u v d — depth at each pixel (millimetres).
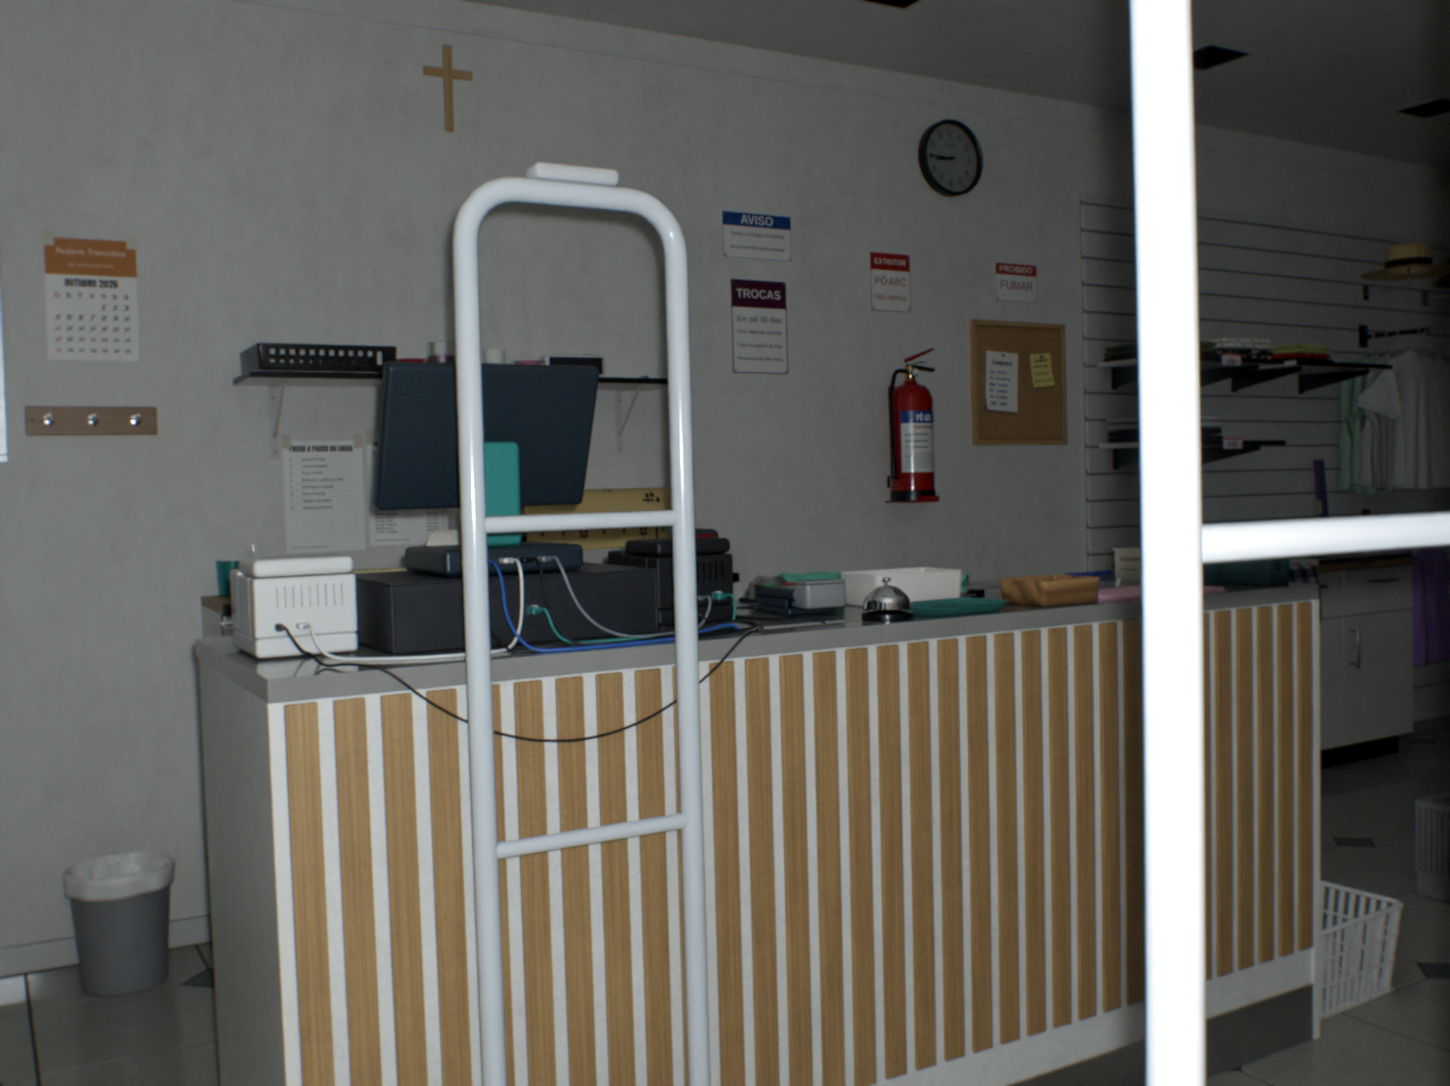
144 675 3346
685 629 1832
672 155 4072
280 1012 1651
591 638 1998
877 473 4479
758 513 4248
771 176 4251
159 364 3351
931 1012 2154
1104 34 4149
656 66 4039
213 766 2034
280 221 3494
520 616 1893
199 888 3420
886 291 4483
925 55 4323
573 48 3890
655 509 3863
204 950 3367
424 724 1733
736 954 1967
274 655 1827
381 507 2016
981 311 4694
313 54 3528
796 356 4310
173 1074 2627
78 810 3273
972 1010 2204
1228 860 2508
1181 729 703
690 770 1839
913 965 2141
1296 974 2630
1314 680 2626
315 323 3545
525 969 1801
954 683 2165
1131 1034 2398
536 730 1803
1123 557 2834
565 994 1839
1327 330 5629
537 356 3864
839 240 4386
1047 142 4839
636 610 2025
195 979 3160
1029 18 3993
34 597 3217
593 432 3957
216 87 3406
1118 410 5011
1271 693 2561
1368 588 5142
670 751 1915
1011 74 4546
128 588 3324
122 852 3325
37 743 3224
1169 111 691
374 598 1914
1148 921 719
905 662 2124
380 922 1708
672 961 1922
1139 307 708
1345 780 4909
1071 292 4909
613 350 3985
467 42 3740
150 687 3354
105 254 3282
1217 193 5300
